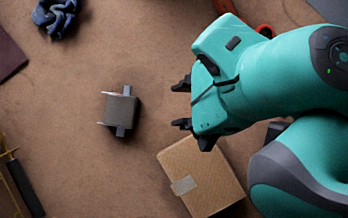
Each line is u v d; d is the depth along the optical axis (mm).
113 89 1201
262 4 1185
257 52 832
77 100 1204
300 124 794
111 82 1200
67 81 1204
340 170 762
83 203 1209
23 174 1183
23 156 1211
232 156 1196
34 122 1208
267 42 847
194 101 983
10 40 1198
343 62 744
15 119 1210
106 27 1198
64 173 1209
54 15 1184
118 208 1207
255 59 826
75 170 1208
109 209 1208
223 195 1143
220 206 1144
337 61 742
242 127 930
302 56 745
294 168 746
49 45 1203
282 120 1190
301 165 749
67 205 1211
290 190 744
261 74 801
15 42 1205
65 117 1206
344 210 714
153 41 1195
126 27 1196
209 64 866
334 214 725
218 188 1143
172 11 1192
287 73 763
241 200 1197
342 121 781
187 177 1144
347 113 776
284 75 767
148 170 1203
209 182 1143
